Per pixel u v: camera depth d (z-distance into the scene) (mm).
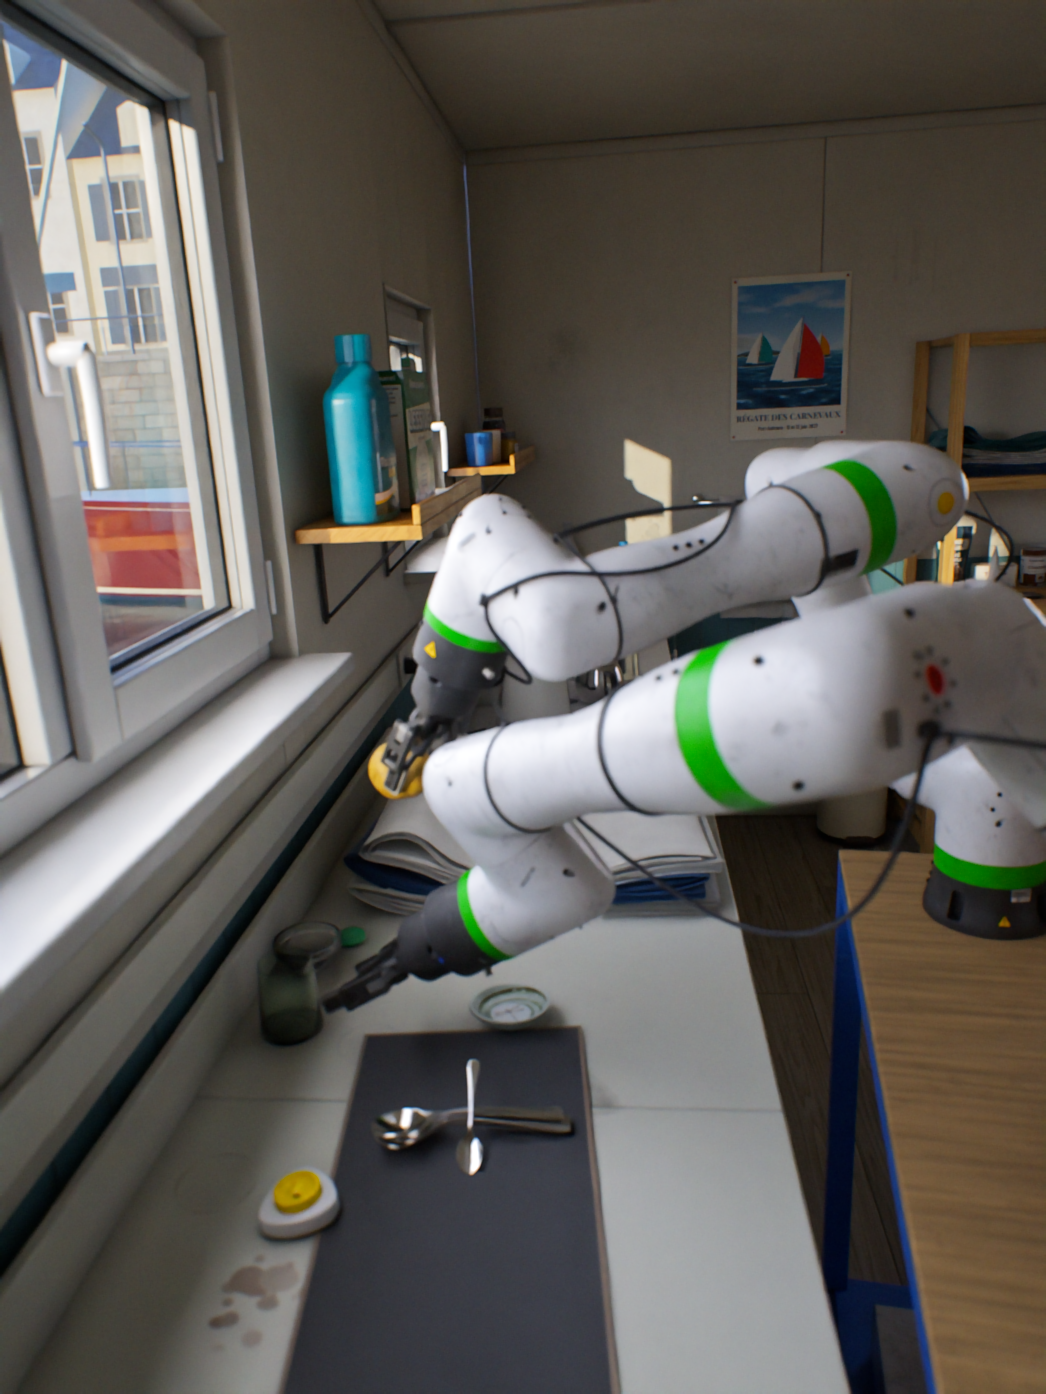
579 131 3264
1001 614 728
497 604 956
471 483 2067
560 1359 764
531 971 1297
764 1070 1084
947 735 607
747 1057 1106
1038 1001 1128
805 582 1018
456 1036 1164
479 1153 967
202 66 1303
